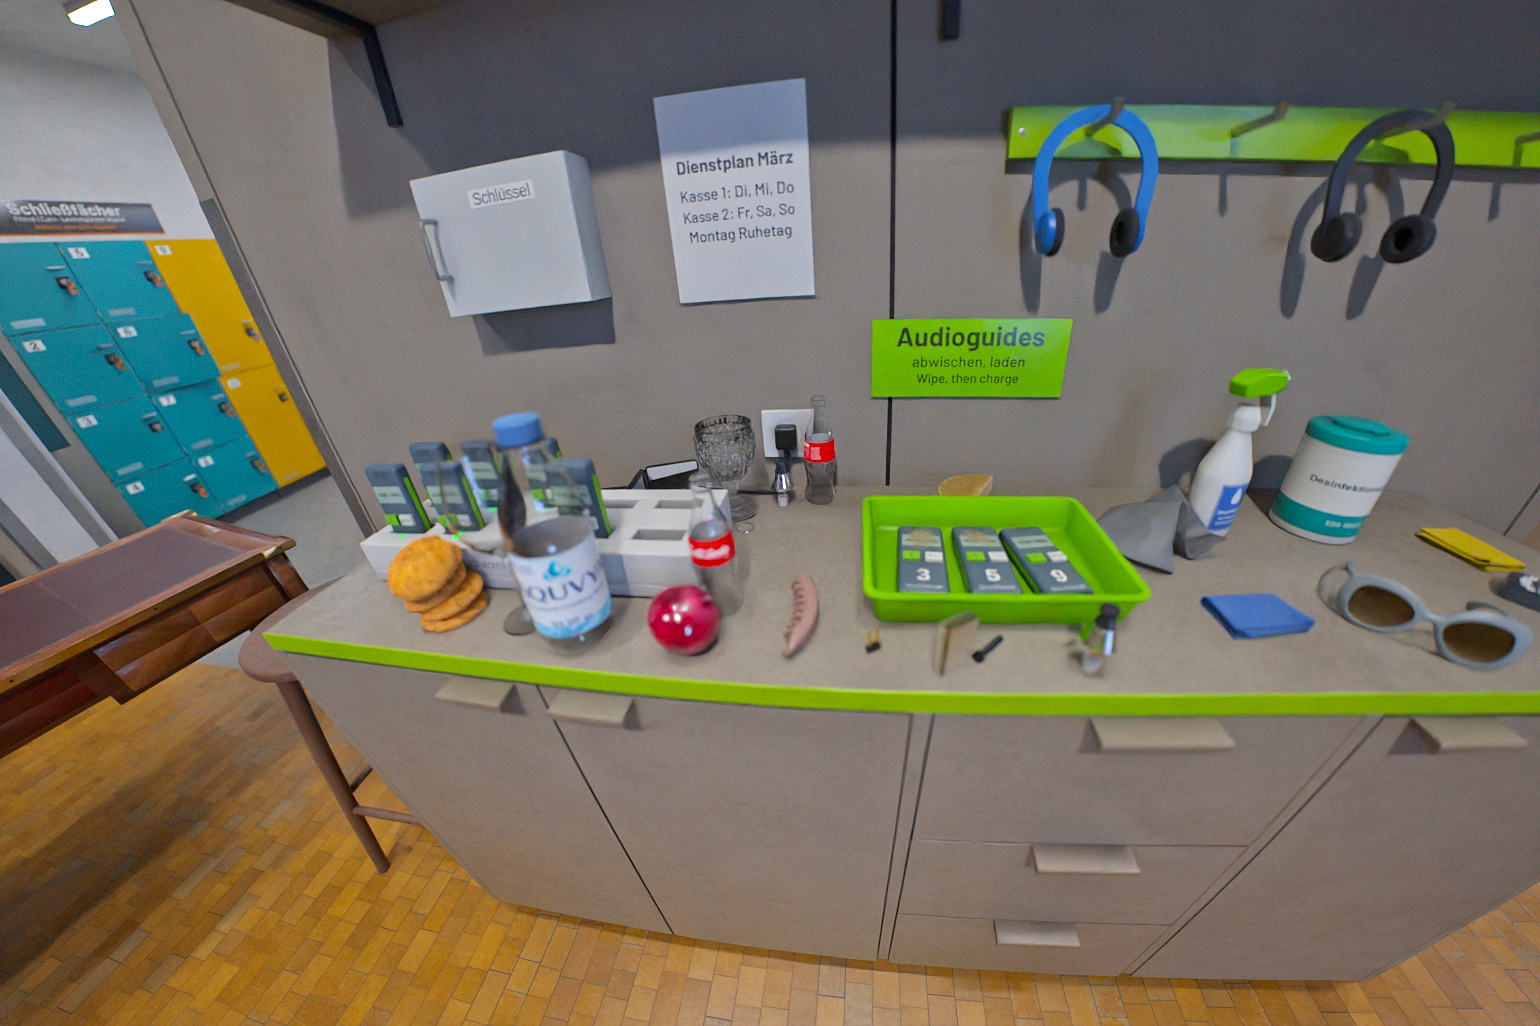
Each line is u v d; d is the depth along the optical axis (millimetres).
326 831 1149
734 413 809
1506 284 549
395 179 676
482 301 692
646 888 784
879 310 701
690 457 859
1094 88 530
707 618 487
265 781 1277
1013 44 520
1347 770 439
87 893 987
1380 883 544
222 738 1413
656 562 565
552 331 774
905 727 473
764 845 637
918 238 645
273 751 1371
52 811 1172
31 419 1596
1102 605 418
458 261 666
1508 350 587
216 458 2824
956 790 519
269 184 696
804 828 599
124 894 990
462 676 534
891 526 701
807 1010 831
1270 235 575
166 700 1562
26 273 1956
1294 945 657
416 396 866
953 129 575
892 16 527
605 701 498
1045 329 675
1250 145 519
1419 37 449
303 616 591
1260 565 567
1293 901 585
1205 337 651
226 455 2881
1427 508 654
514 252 652
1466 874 516
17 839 1096
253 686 1622
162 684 1636
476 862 849
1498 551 528
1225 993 780
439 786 698
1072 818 526
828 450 742
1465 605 468
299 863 1074
